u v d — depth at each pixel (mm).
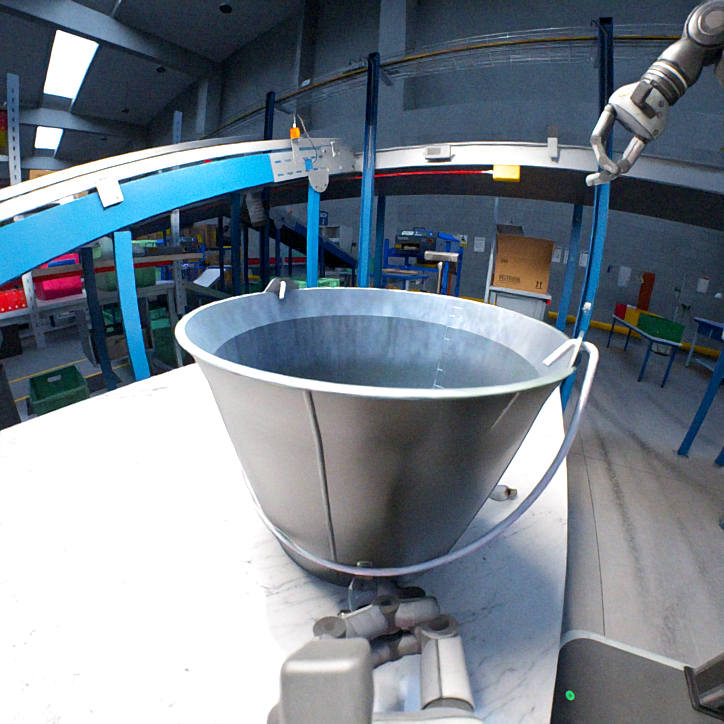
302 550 193
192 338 188
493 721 117
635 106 232
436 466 136
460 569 248
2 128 750
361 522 161
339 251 4458
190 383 614
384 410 110
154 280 1759
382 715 61
